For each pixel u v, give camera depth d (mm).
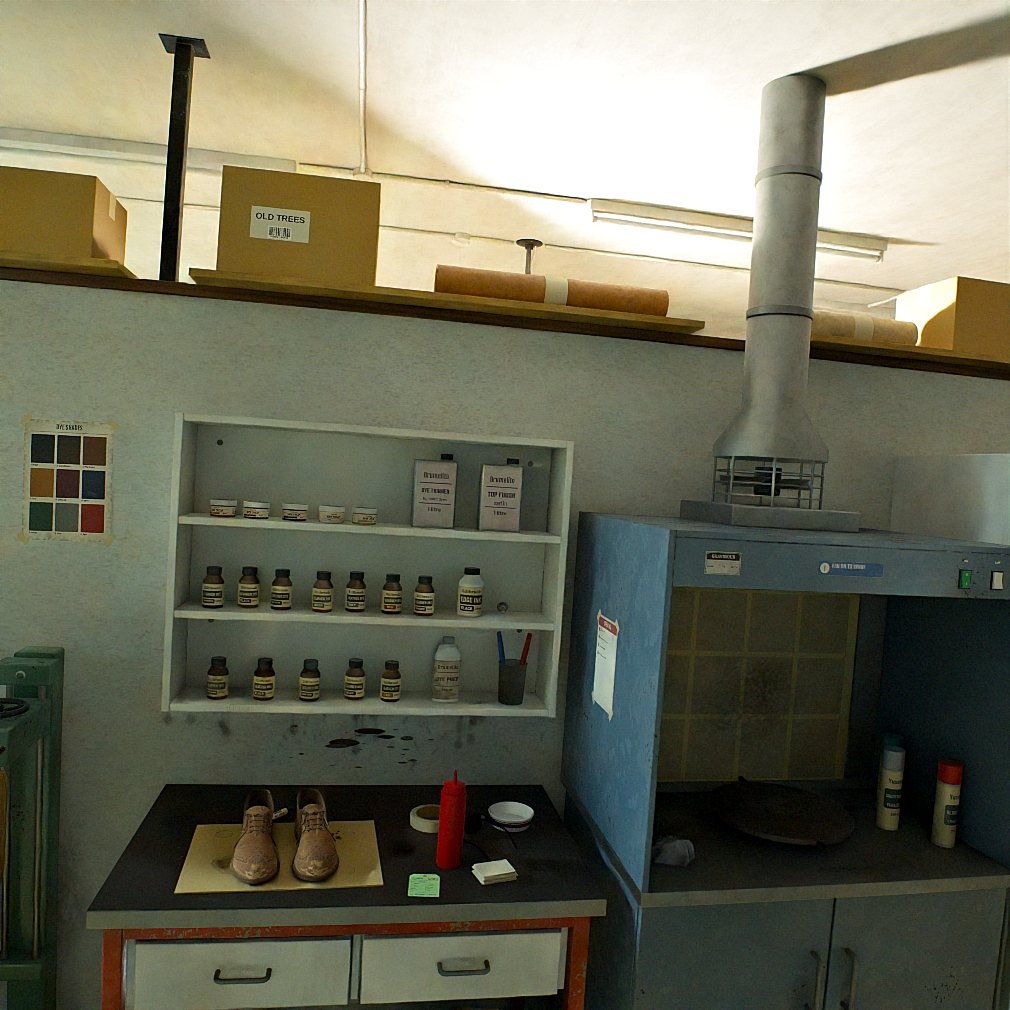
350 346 2038
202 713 2012
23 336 1898
